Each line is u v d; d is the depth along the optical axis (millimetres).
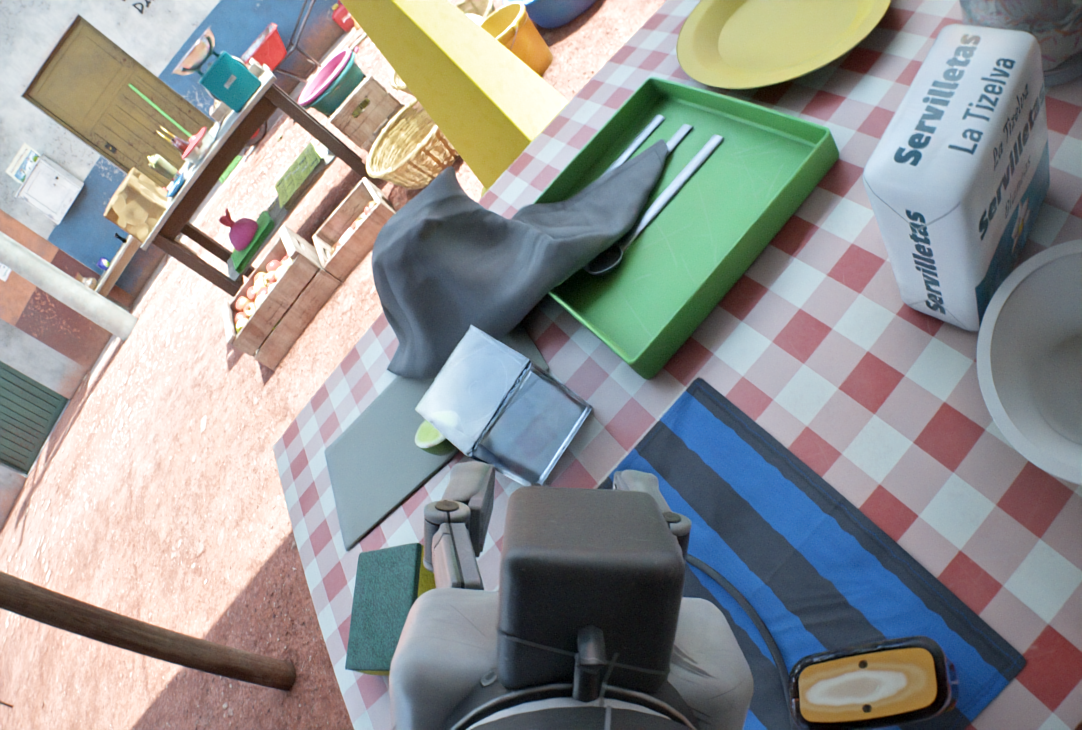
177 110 5175
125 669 2280
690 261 482
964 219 245
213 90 2365
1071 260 255
